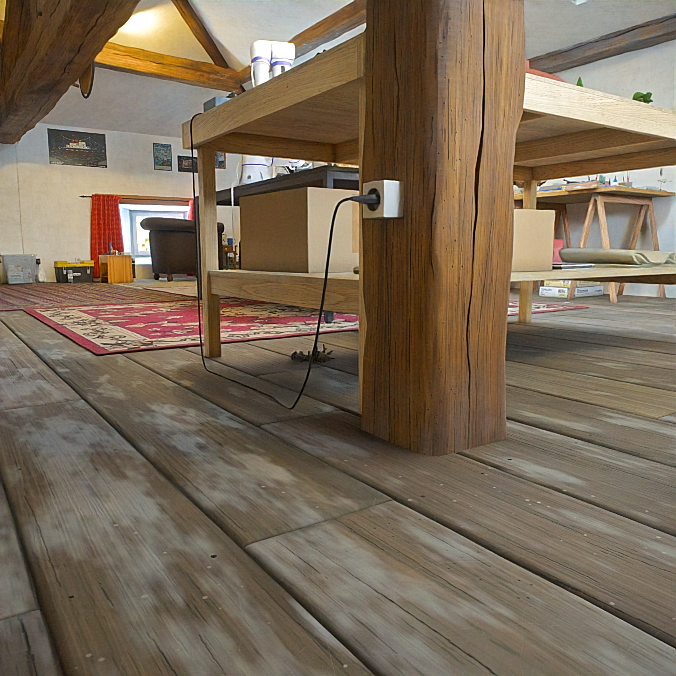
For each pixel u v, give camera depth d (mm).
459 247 1017
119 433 1208
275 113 1464
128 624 581
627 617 590
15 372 1799
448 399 1047
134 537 757
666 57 4380
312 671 515
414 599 620
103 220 7389
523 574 666
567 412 1330
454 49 961
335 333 2616
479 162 1024
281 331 2631
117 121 7253
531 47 4928
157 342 2327
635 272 1889
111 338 2439
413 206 1016
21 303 4124
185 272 7160
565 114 1510
